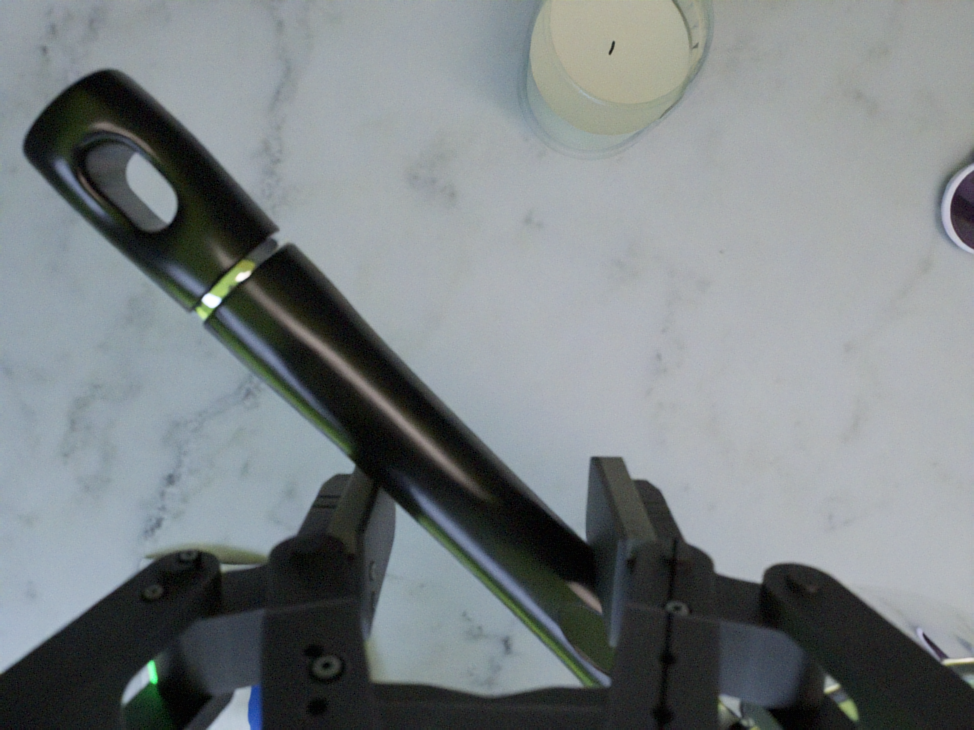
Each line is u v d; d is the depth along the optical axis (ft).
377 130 1.380
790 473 1.485
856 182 1.425
